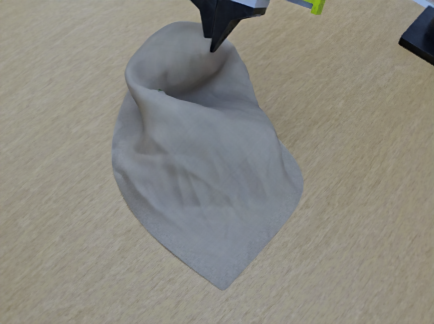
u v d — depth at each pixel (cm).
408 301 42.9
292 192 48.6
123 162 48.5
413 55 66.0
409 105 59.3
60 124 51.3
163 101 45.6
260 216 46.8
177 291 41.5
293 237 46.1
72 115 52.3
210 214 46.1
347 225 47.5
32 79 55.1
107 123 52.1
